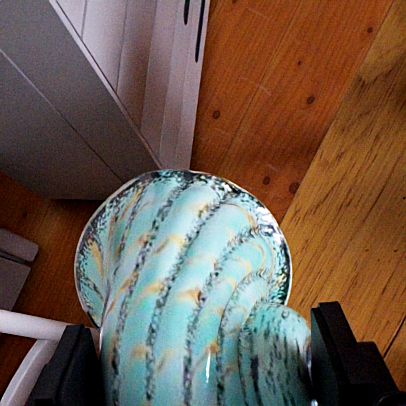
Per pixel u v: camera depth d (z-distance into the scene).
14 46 0.631
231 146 1.256
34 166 1.090
